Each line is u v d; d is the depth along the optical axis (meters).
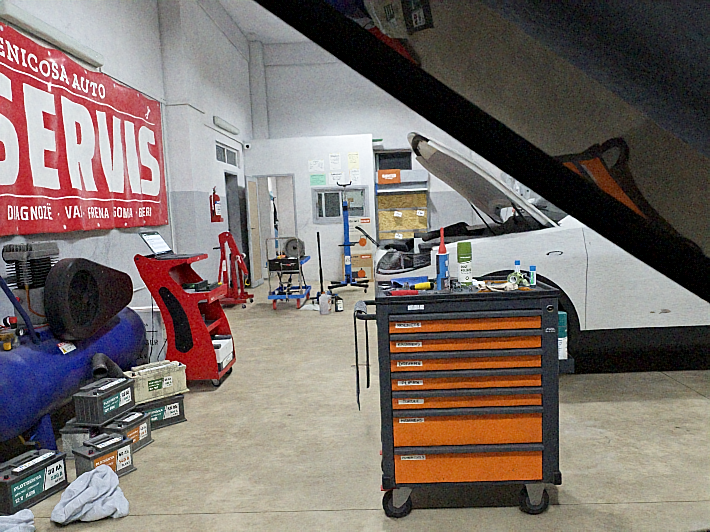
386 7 0.404
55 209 3.968
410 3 0.381
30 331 2.911
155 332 4.353
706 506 2.228
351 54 0.512
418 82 0.502
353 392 3.828
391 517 2.252
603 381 3.820
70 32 4.330
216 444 3.056
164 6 6.174
